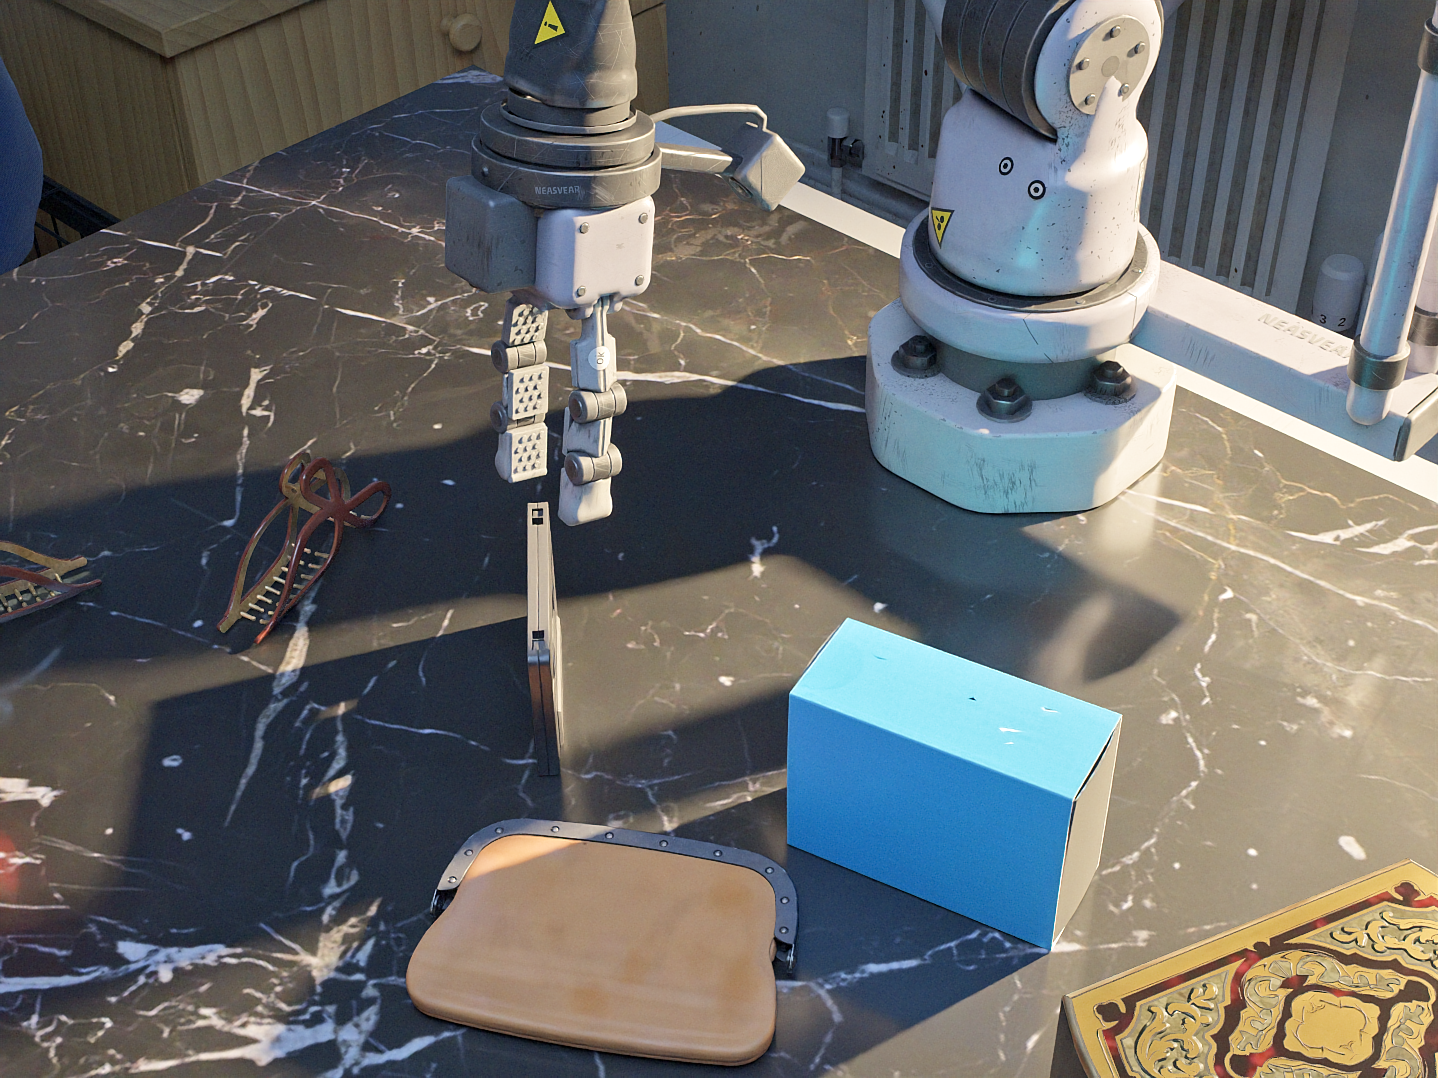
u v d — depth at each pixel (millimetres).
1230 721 831
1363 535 924
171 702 847
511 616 887
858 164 2761
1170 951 739
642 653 868
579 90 704
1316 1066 560
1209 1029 571
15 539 933
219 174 1675
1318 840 780
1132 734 826
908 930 748
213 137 1654
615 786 807
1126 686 848
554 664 817
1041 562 912
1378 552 914
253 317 1077
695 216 1154
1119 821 789
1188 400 1008
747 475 964
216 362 1045
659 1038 698
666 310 1078
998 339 894
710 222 1149
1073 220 868
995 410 918
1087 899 758
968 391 936
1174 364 952
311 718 839
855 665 741
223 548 926
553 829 773
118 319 1077
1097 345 899
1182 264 2362
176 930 752
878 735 718
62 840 788
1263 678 851
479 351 1050
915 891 758
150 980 734
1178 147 2285
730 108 772
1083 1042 570
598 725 834
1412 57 2115
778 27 2741
